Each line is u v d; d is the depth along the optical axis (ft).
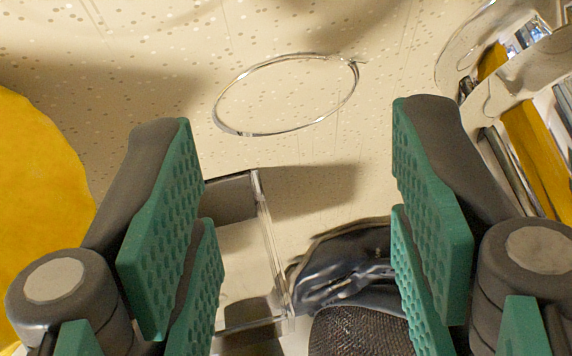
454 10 0.630
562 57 0.561
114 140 0.711
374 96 0.779
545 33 0.576
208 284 0.421
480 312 0.266
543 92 0.570
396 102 0.381
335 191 1.127
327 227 1.374
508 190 0.618
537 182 0.575
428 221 0.300
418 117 0.356
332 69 0.683
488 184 0.297
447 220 0.276
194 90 0.649
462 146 0.328
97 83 0.590
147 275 0.294
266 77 0.662
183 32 0.548
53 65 0.545
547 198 0.565
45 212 0.496
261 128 0.783
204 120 0.721
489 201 0.284
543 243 0.250
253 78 0.657
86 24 0.503
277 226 1.257
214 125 0.741
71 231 0.506
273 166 0.924
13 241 0.470
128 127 0.690
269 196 1.056
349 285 1.344
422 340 0.361
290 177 0.990
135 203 0.315
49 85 0.573
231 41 0.580
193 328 0.378
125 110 0.652
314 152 0.912
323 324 1.381
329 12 0.576
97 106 0.630
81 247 0.296
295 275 1.346
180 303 0.379
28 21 0.482
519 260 0.243
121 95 0.622
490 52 0.623
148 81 0.610
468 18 0.646
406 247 0.400
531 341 0.214
